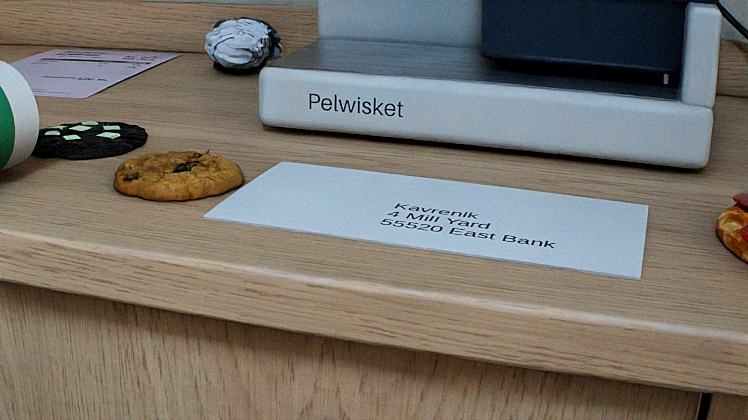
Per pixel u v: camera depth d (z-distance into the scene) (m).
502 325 0.402
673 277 0.417
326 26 0.763
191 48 0.983
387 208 0.511
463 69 0.641
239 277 0.449
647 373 0.381
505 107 0.595
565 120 0.581
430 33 0.730
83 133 0.664
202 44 0.977
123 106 0.763
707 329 0.366
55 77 0.873
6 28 1.069
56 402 0.551
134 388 0.523
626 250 0.445
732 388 0.366
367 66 0.653
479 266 0.439
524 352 0.402
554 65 0.655
